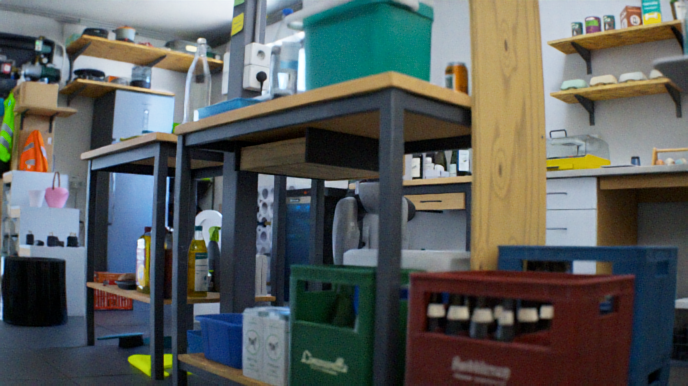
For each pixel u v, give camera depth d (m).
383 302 1.349
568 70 3.464
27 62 5.243
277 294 2.578
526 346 1.079
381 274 1.358
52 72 5.168
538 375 1.052
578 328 1.015
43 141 4.579
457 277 1.205
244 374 1.760
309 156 1.891
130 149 2.457
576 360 1.012
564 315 1.025
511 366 1.097
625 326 1.166
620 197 2.931
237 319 2.093
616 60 3.222
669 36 2.919
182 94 6.424
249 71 2.280
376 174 2.213
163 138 2.218
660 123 3.015
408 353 1.287
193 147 2.103
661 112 3.010
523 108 1.681
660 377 1.348
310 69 1.615
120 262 5.299
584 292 1.031
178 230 2.051
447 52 4.166
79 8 5.380
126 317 3.846
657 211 3.015
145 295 2.349
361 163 2.033
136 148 2.409
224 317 2.075
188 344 2.794
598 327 1.071
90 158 2.773
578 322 1.015
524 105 1.685
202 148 2.126
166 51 5.648
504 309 1.239
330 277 1.494
